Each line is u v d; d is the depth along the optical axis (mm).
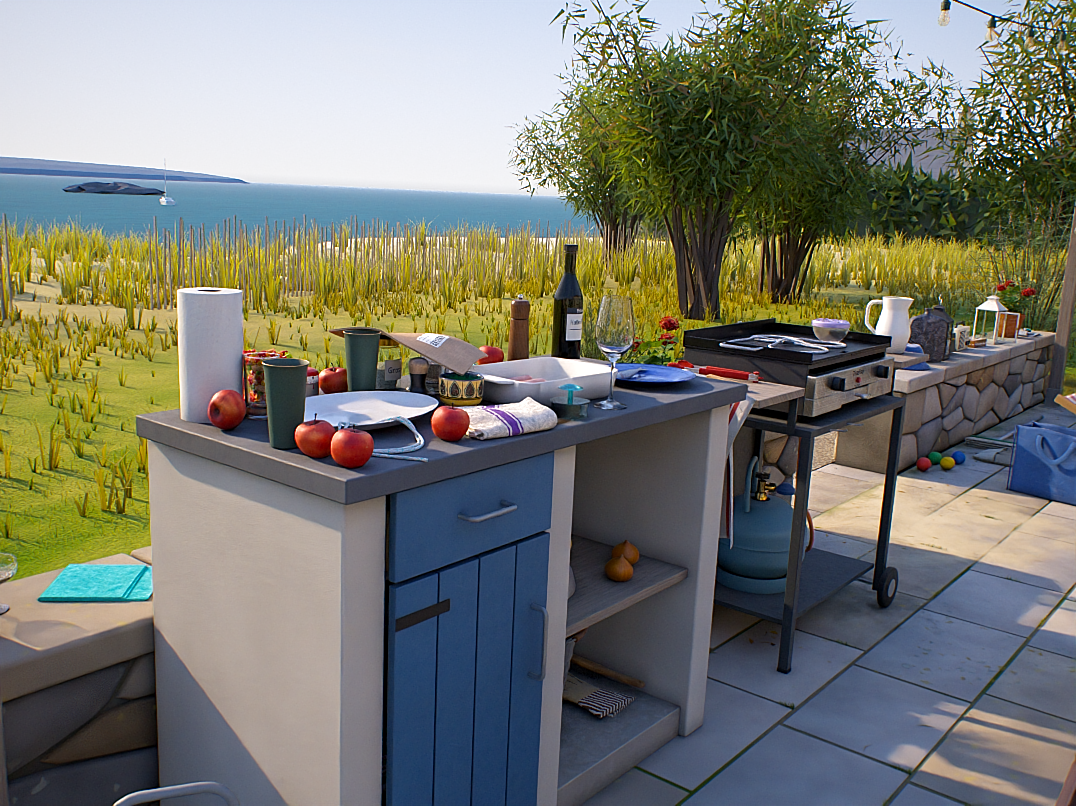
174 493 1850
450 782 1838
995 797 2383
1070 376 8767
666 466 2510
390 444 1729
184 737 1944
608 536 2652
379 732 1697
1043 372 7370
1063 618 3466
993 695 2893
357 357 2019
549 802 2139
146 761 2023
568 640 2298
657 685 2617
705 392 2329
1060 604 3602
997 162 11340
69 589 2052
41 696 1831
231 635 1795
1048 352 7407
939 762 2524
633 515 2593
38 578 2124
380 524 1619
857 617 3396
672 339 3576
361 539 1593
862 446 5314
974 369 5955
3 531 3763
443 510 1703
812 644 3171
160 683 1974
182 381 1822
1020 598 3630
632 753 2424
